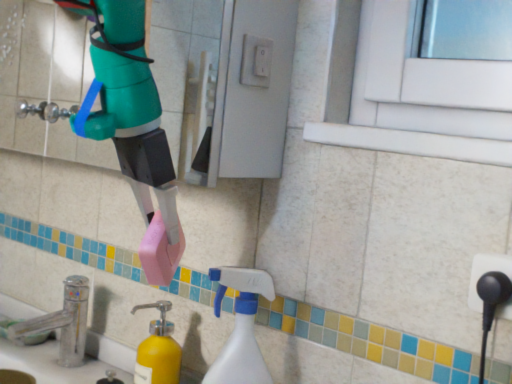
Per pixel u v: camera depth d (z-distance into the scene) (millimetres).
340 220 1114
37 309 1601
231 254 1256
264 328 1210
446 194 1004
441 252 1009
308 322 1155
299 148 1163
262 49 1096
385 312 1065
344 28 1140
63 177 1562
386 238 1064
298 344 1166
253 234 1225
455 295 996
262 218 1212
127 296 1431
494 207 961
